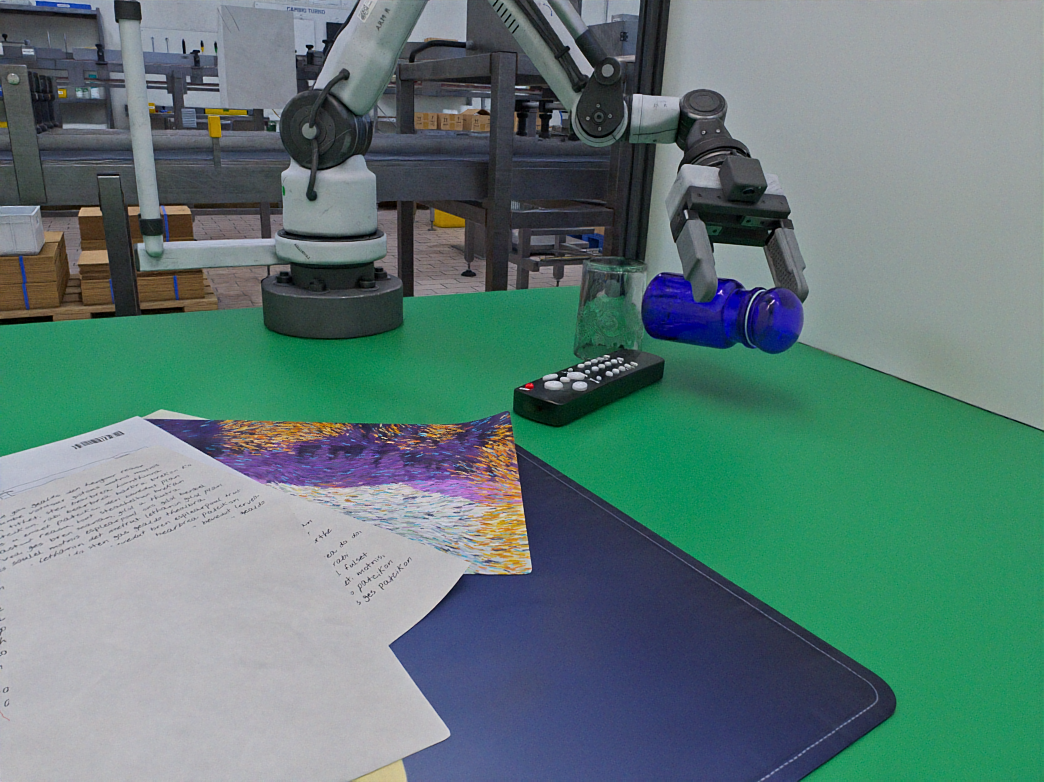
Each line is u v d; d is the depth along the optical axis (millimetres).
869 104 759
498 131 1521
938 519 488
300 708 309
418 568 399
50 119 1672
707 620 377
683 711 318
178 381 670
